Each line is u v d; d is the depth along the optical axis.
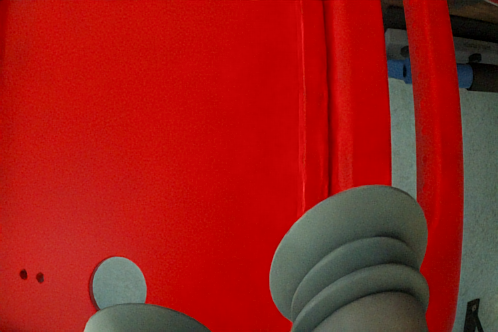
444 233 0.149
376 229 0.062
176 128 0.181
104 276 0.477
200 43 0.190
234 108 0.182
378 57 0.171
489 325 0.383
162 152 0.179
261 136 0.178
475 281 0.410
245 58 0.188
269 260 0.165
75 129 0.183
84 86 0.187
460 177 0.157
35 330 0.161
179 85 0.186
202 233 0.169
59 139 0.182
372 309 0.050
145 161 0.178
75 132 0.182
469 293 0.407
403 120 0.485
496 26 0.375
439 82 0.167
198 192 0.174
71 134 0.182
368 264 0.058
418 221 0.063
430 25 0.174
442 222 0.150
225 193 0.173
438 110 0.163
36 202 0.175
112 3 0.197
